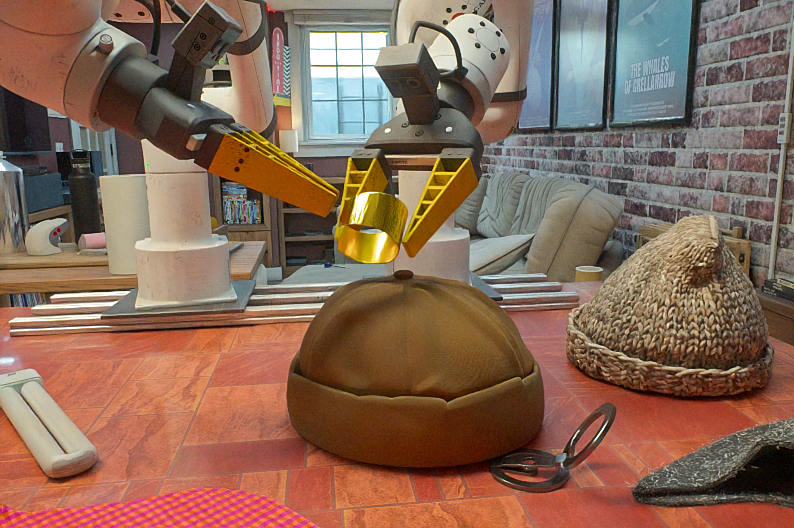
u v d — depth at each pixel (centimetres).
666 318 58.0
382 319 47.9
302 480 44.9
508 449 46.9
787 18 190.6
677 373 57.2
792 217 192.4
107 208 148.0
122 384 63.6
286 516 39.8
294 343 75.7
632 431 51.6
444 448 44.9
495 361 47.4
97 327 81.4
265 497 42.0
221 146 45.6
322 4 490.3
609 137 307.9
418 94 54.6
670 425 52.5
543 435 51.1
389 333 46.9
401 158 57.1
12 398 55.5
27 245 168.1
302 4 489.1
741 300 58.3
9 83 46.5
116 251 149.3
